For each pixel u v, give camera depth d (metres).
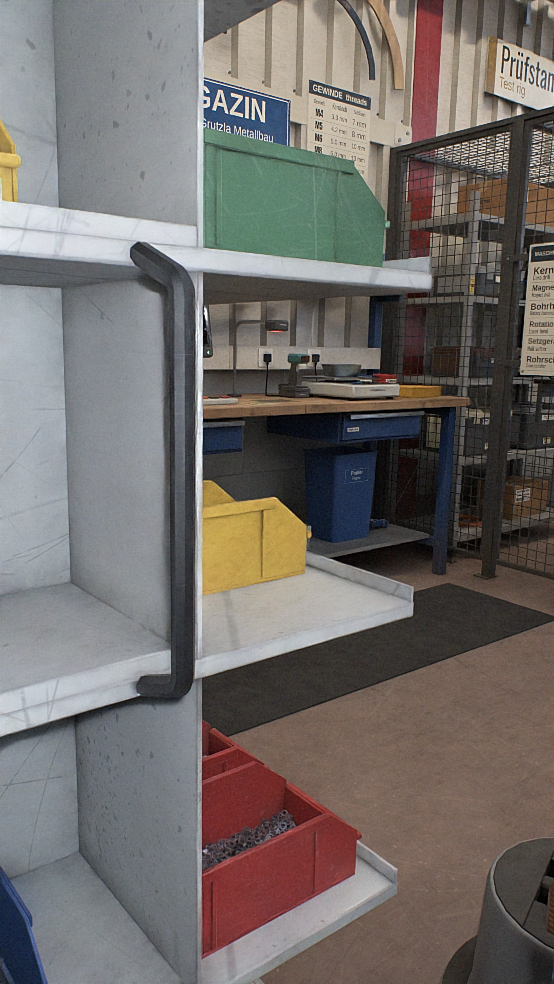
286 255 0.527
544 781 2.031
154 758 0.564
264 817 0.740
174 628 0.427
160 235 0.436
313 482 3.724
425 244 4.346
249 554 0.652
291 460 3.995
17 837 0.667
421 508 4.696
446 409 3.737
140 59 0.481
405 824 1.836
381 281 0.546
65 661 0.494
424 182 4.262
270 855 0.612
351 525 3.722
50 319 0.611
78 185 0.569
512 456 4.296
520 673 2.711
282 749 2.169
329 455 3.603
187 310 0.394
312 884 0.649
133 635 0.541
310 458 3.716
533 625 3.172
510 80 4.550
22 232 0.387
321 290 0.585
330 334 4.026
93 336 0.574
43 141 0.586
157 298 0.494
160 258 0.405
